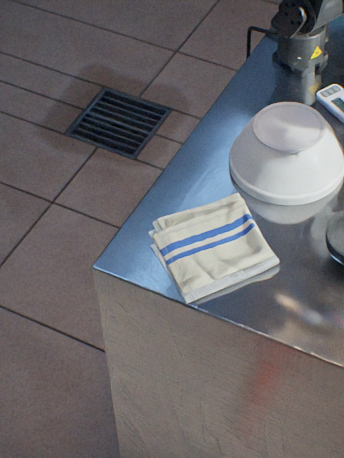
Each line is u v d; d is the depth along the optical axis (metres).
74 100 2.683
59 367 2.134
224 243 1.170
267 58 1.398
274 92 1.352
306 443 1.210
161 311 1.157
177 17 2.905
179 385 1.260
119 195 2.453
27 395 2.091
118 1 2.962
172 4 2.945
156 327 1.194
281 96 1.346
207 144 1.290
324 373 1.088
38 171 2.514
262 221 1.202
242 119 1.319
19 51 2.823
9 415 2.061
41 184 2.484
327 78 1.367
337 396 1.113
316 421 1.167
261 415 1.216
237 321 1.108
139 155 2.542
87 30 2.876
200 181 1.248
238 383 1.192
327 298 1.125
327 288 1.134
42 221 2.405
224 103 1.340
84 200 2.446
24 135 2.600
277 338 1.092
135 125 2.637
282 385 1.150
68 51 2.817
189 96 2.682
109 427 2.036
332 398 1.120
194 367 1.214
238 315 1.113
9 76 2.754
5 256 2.337
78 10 2.938
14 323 2.211
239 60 2.773
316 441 1.197
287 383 1.142
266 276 1.148
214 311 1.118
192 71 2.748
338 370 1.072
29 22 2.907
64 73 2.760
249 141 1.217
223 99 1.345
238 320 1.109
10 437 2.027
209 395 1.242
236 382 1.192
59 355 2.153
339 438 1.168
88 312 2.226
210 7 2.931
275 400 1.178
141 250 1.178
